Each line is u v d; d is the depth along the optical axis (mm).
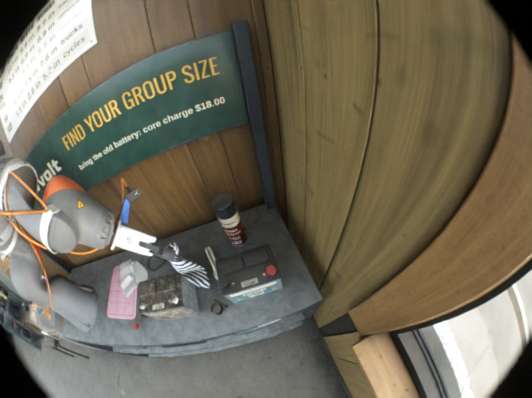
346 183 306
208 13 262
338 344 637
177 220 662
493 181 59
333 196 369
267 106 493
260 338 968
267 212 712
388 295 231
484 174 67
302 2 178
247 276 428
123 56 250
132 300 485
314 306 502
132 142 389
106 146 357
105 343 343
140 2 166
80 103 245
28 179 130
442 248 124
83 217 235
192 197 618
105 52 214
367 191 255
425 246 161
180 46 284
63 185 203
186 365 905
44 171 266
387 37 109
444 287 120
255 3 272
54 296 255
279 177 695
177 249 458
